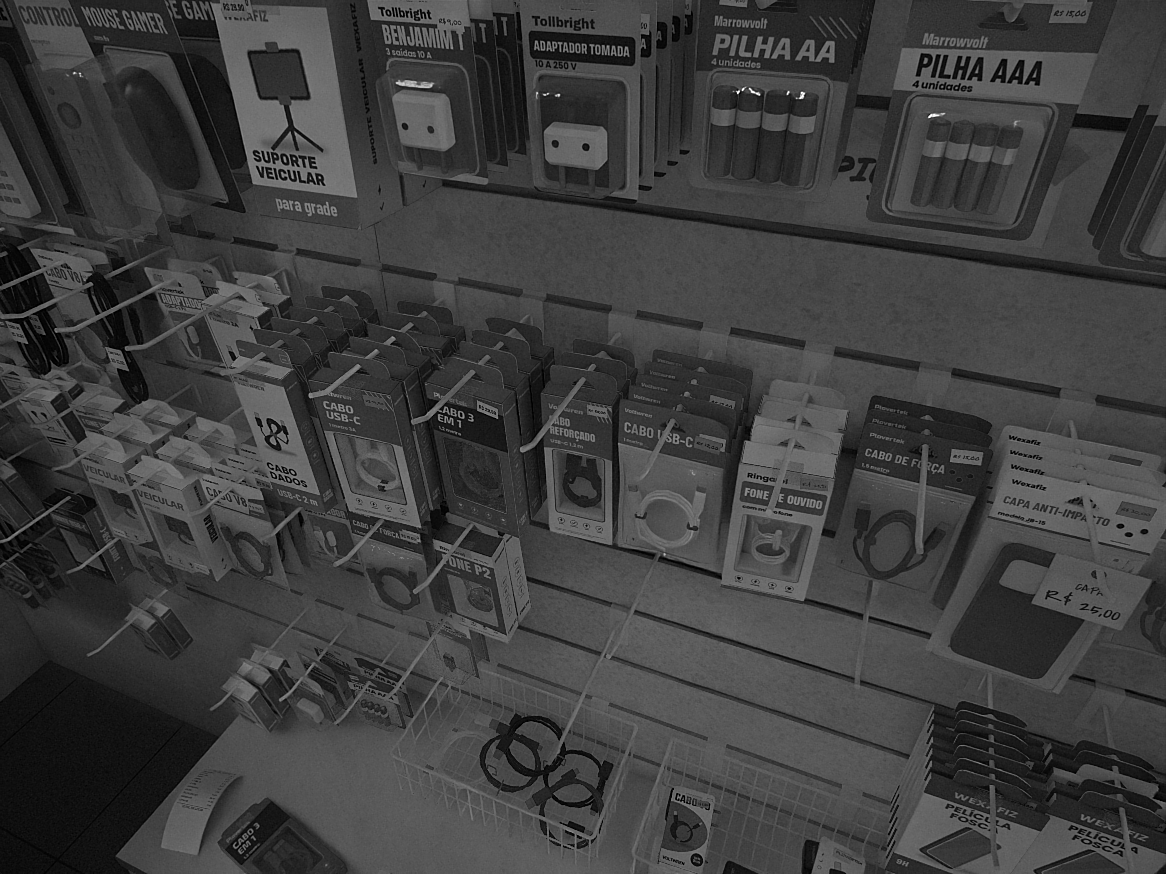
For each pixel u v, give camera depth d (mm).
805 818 1040
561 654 1045
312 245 824
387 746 1193
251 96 532
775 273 642
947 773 695
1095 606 487
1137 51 475
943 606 700
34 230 985
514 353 710
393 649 1163
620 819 1100
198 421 954
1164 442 594
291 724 1224
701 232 648
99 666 1815
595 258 700
